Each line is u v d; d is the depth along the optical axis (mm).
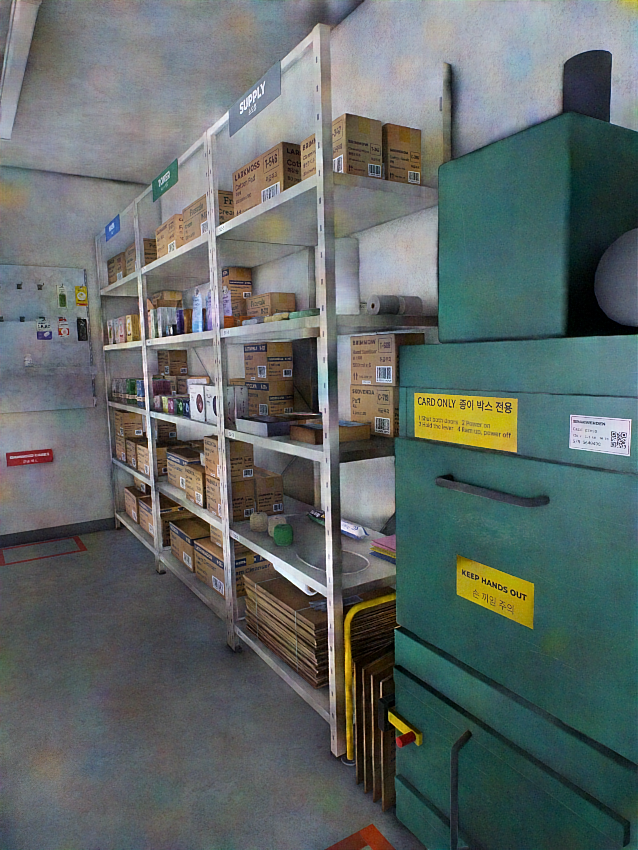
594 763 1013
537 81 1592
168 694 2243
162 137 3471
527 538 1095
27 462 4132
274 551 2172
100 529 4439
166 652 2566
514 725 1163
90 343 4260
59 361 4163
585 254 1079
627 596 935
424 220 2014
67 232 4131
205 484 2806
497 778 1215
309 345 2747
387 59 2104
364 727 1682
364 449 1801
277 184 1999
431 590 1342
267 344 2665
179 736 1991
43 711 2155
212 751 1911
